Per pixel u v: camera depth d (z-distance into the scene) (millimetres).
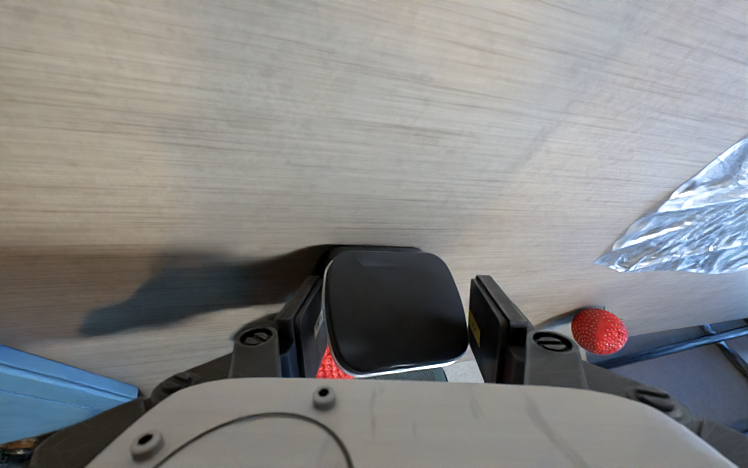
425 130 103
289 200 115
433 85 91
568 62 95
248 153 96
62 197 95
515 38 86
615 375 76
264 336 91
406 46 81
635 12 87
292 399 55
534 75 96
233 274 142
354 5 72
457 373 473
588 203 158
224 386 60
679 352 851
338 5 71
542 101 104
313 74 82
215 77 78
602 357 845
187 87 78
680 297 347
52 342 155
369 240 144
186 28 69
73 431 69
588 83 102
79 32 66
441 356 121
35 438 1141
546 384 67
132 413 73
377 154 107
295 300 107
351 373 113
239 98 83
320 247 140
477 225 153
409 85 90
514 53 89
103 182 94
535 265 203
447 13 77
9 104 73
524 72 94
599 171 140
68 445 65
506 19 81
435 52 84
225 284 147
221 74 78
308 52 78
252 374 74
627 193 159
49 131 79
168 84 77
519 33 85
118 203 100
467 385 58
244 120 88
